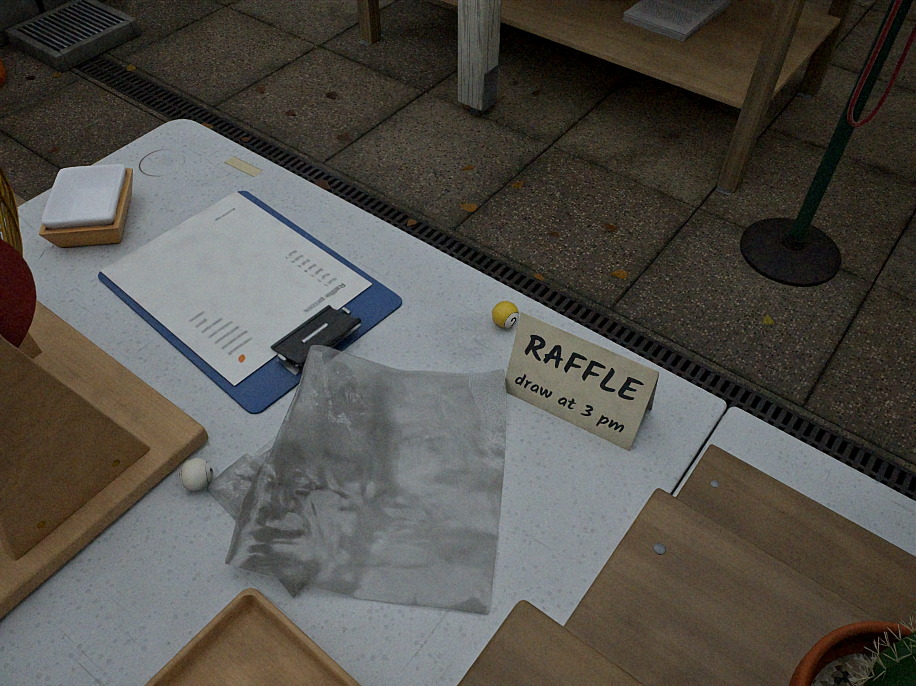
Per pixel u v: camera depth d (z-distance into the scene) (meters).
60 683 0.640
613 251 2.066
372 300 0.922
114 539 0.724
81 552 0.716
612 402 0.771
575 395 0.791
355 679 0.642
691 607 0.403
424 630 0.669
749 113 2.043
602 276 2.003
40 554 0.687
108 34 2.718
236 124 2.455
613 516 0.740
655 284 1.984
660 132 2.423
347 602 0.685
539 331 0.778
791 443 0.794
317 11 2.941
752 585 0.411
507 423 0.810
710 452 0.641
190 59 2.711
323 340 0.857
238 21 2.890
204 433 0.780
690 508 0.441
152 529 0.731
